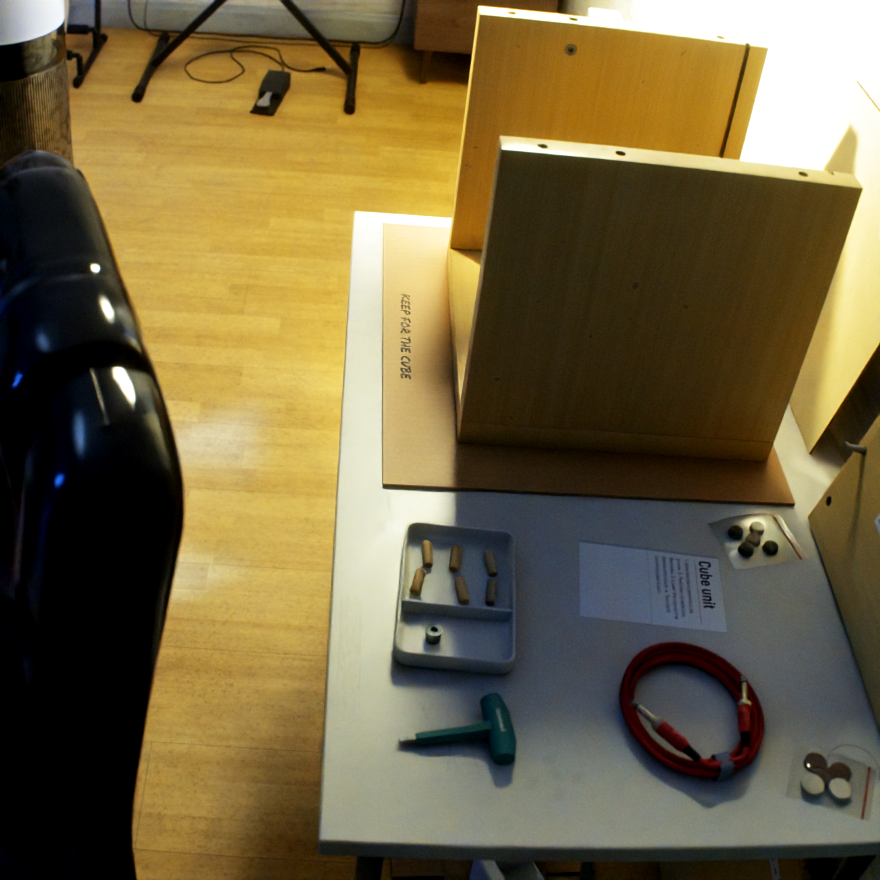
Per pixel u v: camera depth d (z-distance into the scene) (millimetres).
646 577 1167
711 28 2069
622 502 1250
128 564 720
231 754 1760
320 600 2021
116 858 932
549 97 1406
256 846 1642
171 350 2521
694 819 953
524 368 1226
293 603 2009
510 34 1352
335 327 2643
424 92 3683
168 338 2553
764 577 1183
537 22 1342
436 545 1169
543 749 997
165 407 767
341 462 1256
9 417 768
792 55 1623
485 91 1400
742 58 1372
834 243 1129
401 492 1229
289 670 1897
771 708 1052
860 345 1278
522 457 1283
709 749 1011
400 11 3922
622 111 1419
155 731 1776
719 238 1125
